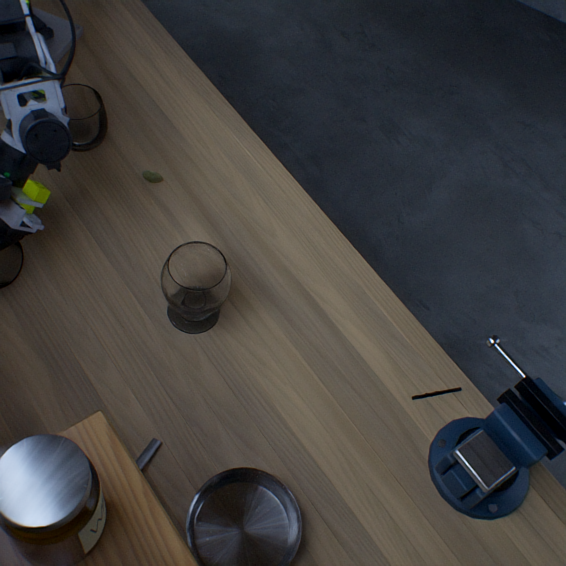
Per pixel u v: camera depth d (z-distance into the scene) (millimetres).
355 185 2522
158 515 608
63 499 487
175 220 1226
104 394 1045
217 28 2849
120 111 1338
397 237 2427
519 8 3202
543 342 2288
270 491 992
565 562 1014
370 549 983
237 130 1355
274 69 2773
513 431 959
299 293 1184
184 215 1234
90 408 1031
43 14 1418
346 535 989
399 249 2401
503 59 3002
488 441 970
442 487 1029
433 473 1040
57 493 488
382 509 1015
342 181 2523
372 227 2434
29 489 487
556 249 2499
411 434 1081
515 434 957
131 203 1231
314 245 1240
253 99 2672
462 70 2929
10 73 962
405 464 1055
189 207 1244
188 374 1080
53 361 1060
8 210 1003
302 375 1106
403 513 1016
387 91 2800
